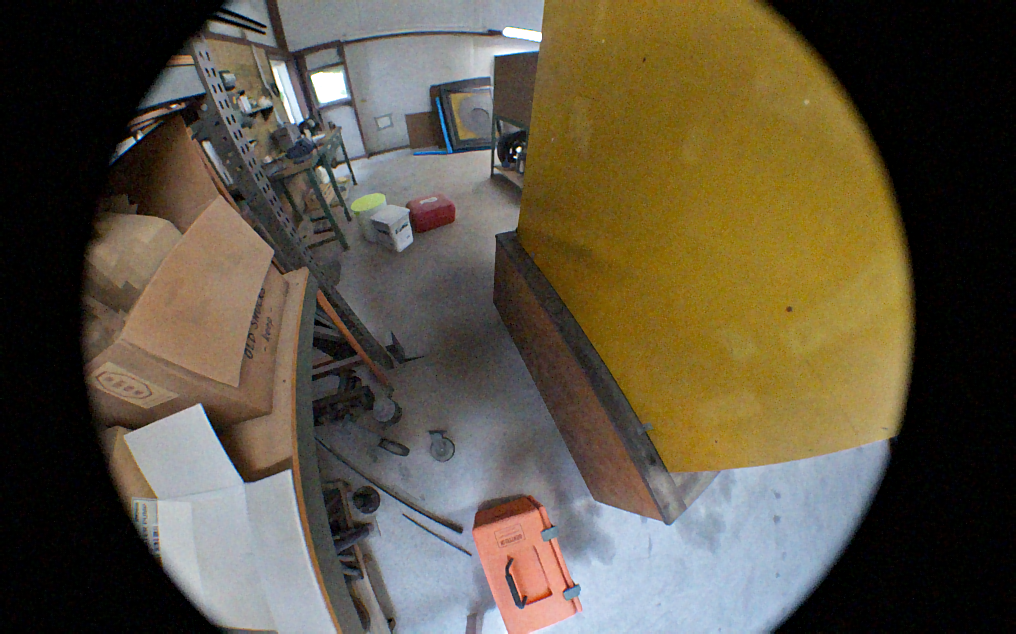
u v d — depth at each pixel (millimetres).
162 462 139
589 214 579
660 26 180
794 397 204
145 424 161
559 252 783
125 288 117
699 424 406
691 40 159
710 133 227
